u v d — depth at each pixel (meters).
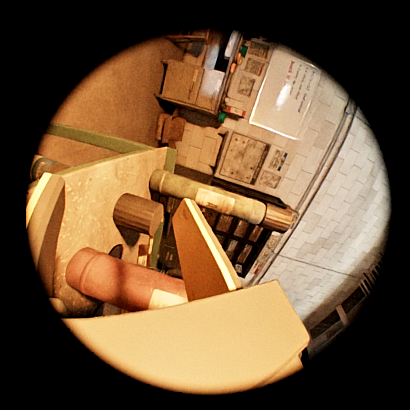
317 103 2.023
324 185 2.523
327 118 2.086
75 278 0.184
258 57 1.868
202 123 2.349
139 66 1.229
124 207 0.273
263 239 2.712
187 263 0.084
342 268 3.238
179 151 2.572
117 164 0.241
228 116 2.266
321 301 3.780
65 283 0.189
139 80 1.326
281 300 0.051
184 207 0.094
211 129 2.373
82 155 1.033
